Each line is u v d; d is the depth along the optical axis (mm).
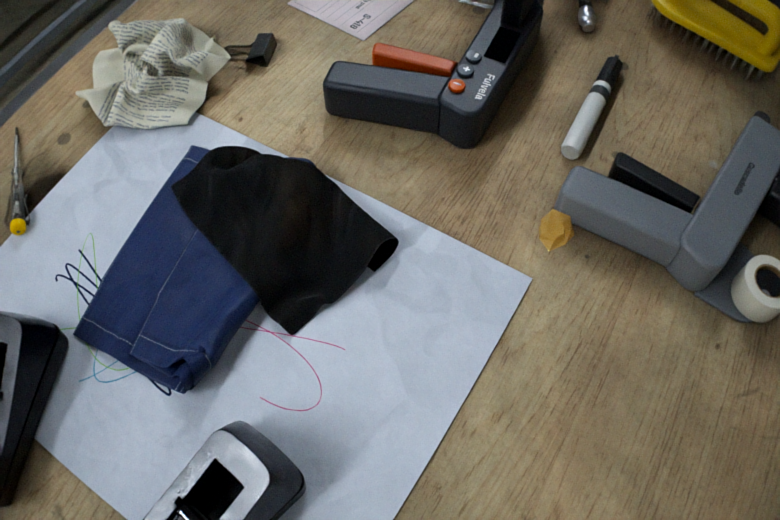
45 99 575
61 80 588
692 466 393
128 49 559
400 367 433
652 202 456
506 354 438
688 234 439
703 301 456
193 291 458
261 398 422
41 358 405
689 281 450
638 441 403
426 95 504
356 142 535
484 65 519
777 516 370
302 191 482
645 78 577
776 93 573
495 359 436
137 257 476
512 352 439
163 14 633
